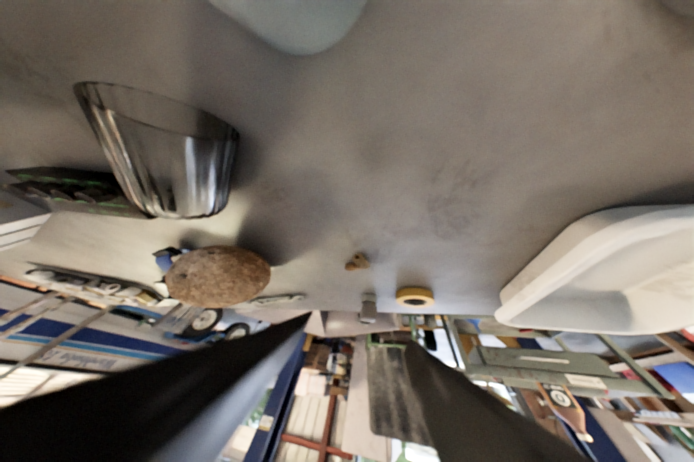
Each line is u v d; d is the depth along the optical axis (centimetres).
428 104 10.6
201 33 9.5
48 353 178.3
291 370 229.4
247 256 21.2
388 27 8.6
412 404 166.7
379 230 19.5
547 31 8.1
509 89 9.7
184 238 25.7
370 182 15.1
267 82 10.8
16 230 25.0
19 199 23.1
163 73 11.1
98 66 11.2
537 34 8.2
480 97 10.1
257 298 41.1
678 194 12.8
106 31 9.9
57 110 13.7
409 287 28.8
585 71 8.9
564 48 8.4
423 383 6.4
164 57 10.5
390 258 23.3
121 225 25.1
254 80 10.8
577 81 9.2
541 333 124.9
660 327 19.9
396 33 8.7
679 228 10.0
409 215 17.4
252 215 20.1
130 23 9.6
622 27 7.8
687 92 9.0
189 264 17.4
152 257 32.0
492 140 11.7
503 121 10.8
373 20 8.5
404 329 232.0
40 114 14.1
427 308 34.6
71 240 30.7
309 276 30.2
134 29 9.7
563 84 9.3
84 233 28.2
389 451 212.1
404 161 13.4
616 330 21.9
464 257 21.3
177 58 10.4
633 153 11.3
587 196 13.8
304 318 7.1
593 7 7.5
